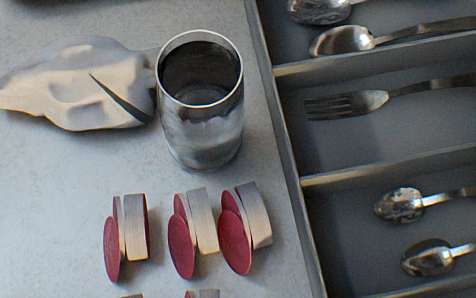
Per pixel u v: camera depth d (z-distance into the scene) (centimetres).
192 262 58.7
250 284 61.4
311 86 69.8
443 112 68.0
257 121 68.8
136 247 59.2
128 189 65.8
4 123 69.3
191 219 59.3
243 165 66.7
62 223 64.4
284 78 67.5
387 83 69.7
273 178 66.0
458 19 71.6
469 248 60.6
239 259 60.2
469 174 65.0
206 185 65.8
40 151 67.9
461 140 66.6
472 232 62.3
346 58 66.4
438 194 63.0
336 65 67.1
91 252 63.1
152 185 66.0
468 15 73.1
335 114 68.3
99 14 75.0
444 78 68.2
